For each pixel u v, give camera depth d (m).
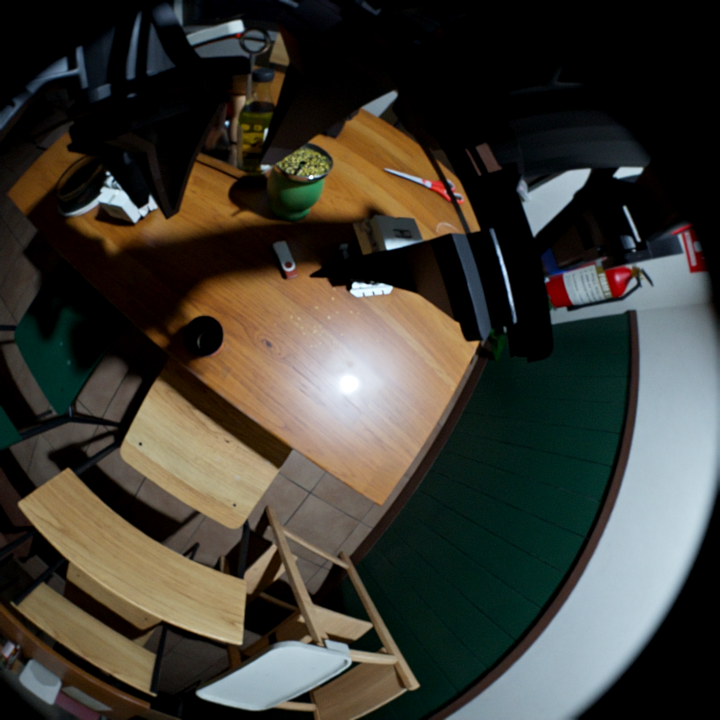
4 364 0.732
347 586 1.047
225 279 0.324
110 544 0.322
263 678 0.359
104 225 0.270
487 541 0.658
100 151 0.070
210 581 0.402
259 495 0.640
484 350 1.310
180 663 0.998
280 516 1.118
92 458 0.444
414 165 0.386
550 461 0.612
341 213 0.355
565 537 0.409
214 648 1.055
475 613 0.493
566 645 0.172
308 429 0.358
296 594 0.595
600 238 0.095
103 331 0.530
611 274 0.364
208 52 0.348
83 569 0.236
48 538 0.220
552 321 0.876
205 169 0.302
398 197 0.378
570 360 0.701
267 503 1.102
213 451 0.611
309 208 0.325
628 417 0.358
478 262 0.055
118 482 0.945
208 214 0.311
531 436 0.746
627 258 0.075
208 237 0.314
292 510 1.129
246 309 0.333
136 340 0.949
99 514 0.354
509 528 0.615
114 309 0.534
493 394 1.070
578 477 0.476
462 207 0.415
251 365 0.338
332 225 0.353
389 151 0.373
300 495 1.134
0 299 0.680
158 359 0.977
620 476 0.320
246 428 0.627
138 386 0.961
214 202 0.311
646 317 0.329
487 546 0.644
